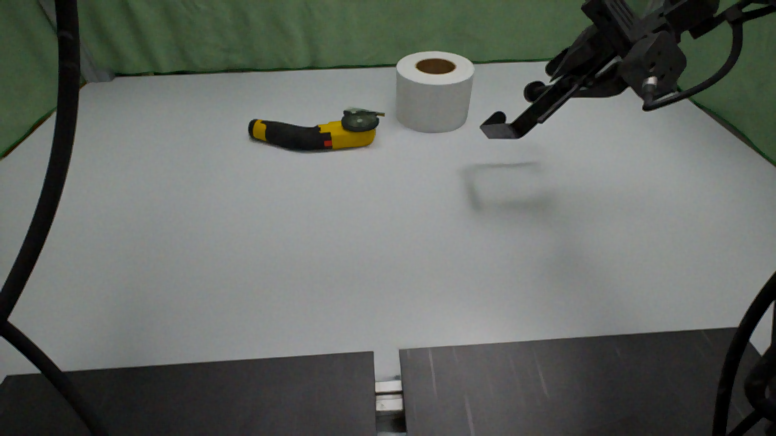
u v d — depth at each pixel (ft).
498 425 1.162
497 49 3.281
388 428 1.267
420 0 2.964
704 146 2.403
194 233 1.909
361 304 1.607
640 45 1.235
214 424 1.171
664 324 1.528
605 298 1.616
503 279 1.691
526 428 1.155
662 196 2.072
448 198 2.077
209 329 1.531
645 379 1.256
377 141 2.478
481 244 1.839
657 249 1.806
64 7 0.501
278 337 1.503
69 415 1.194
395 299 1.623
